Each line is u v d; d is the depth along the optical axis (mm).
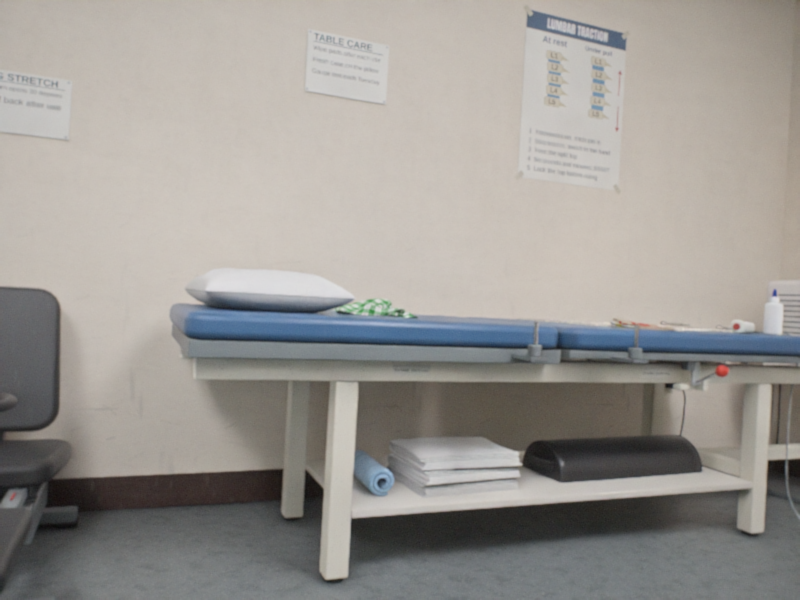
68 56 1902
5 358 1729
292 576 1575
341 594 1494
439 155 2343
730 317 2874
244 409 2108
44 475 1554
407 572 1635
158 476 2011
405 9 2284
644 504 2329
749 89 2888
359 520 1997
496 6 2416
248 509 2041
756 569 1782
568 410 2570
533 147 2484
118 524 1852
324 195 2191
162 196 2004
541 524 2053
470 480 1748
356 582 1562
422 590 1538
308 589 1510
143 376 1995
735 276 2880
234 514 1988
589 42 2568
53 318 1786
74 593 1428
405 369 1602
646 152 2685
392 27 2268
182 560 1632
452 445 1866
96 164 1935
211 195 2057
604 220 2615
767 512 2315
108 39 1940
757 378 2039
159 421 2014
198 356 1360
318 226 2186
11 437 1869
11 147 1854
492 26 2412
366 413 2261
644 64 2673
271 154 2124
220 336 1370
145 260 1990
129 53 1962
